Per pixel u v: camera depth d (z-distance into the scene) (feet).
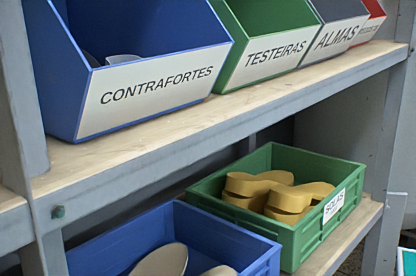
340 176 3.885
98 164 1.240
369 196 4.008
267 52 1.992
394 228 4.261
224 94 1.962
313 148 4.512
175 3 1.808
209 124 1.565
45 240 1.242
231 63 1.853
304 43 2.261
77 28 2.295
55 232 1.263
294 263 2.917
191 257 3.094
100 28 2.172
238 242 2.841
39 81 1.382
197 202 3.310
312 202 3.607
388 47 3.172
